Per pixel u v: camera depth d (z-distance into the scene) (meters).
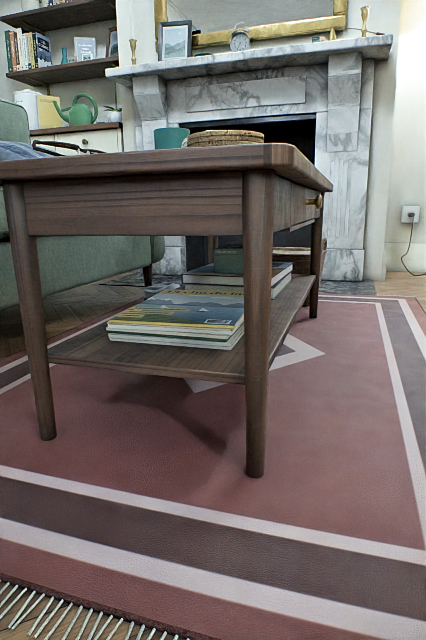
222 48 2.090
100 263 1.458
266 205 0.493
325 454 0.645
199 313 0.749
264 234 0.501
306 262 1.514
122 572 0.438
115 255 1.548
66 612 0.396
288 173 0.555
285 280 1.199
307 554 0.458
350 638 0.364
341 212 2.070
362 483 0.575
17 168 0.544
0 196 0.986
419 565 0.439
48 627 0.384
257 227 0.498
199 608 0.397
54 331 1.346
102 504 0.542
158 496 0.557
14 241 0.606
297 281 1.276
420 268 2.400
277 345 0.696
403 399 0.821
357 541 0.474
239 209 0.509
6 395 0.868
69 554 0.462
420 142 2.259
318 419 0.752
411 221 2.323
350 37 1.913
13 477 0.599
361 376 0.937
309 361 1.033
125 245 1.612
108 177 0.549
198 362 0.623
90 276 1.407
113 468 0.619
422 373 0.946
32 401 0.840
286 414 0.772
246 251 0.512
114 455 0.652
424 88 2.191
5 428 0.736
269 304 0.532
